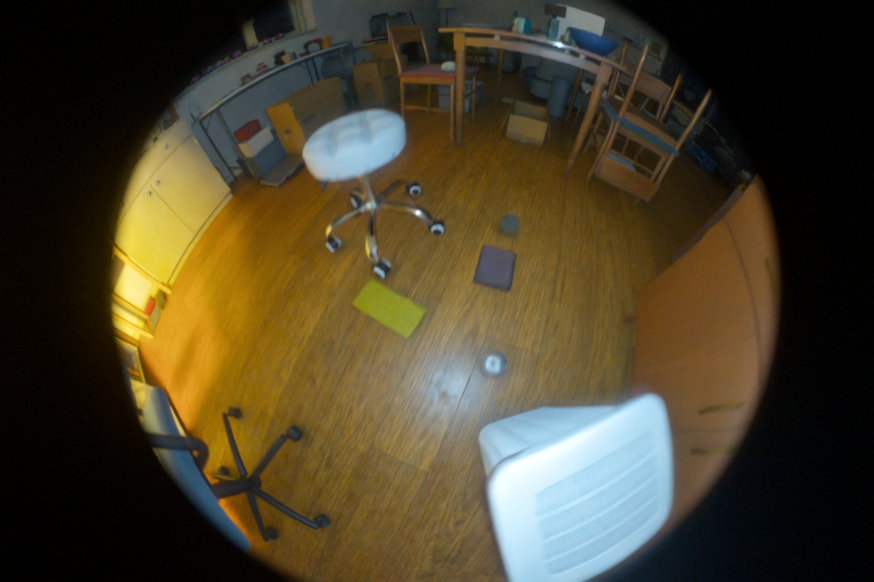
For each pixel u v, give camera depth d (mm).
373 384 662
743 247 189
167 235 707
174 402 511
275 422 576
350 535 400
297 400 623
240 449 498
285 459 516
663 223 1003
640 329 564
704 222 1070
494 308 775
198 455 189
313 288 818
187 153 631
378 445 573
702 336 291
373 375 675
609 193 1087
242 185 1258
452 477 528
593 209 1010
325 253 893
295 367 676
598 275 830
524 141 1298
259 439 535
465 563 357
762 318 120
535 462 212
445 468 542
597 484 187
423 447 574
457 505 480
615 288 801
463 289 809
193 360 641
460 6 2011
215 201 1034
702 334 293
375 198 796
